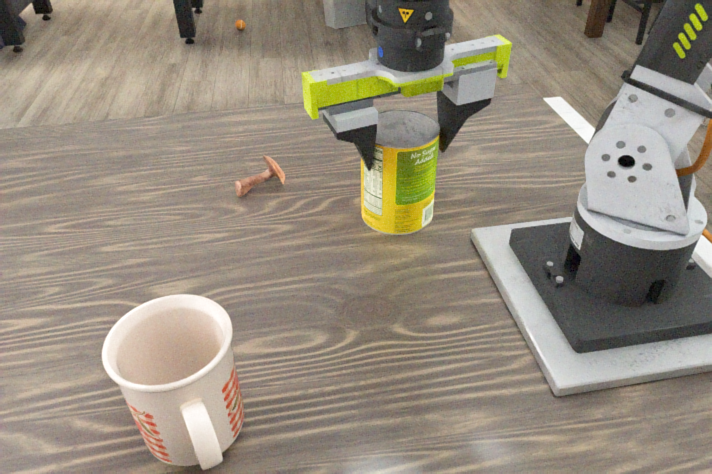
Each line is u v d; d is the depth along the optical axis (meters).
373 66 0.474
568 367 0.434
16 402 0.431
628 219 0.434
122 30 3.775
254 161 0.699
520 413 0.418
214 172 0.681
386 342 0.472
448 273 0.537
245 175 0.675
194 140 0.742
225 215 0.613
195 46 3.533
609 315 0.455
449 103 0.522
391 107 0.810
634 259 0.434
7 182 0.669
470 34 3.644
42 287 0.529
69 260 0.558
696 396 0.428
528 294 0.496
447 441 0.401
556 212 0.611
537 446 0.398
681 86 0.369
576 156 0.700
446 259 0.553
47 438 0.407
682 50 0.353
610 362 0.438
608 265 0.448
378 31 0.452
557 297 0.472
